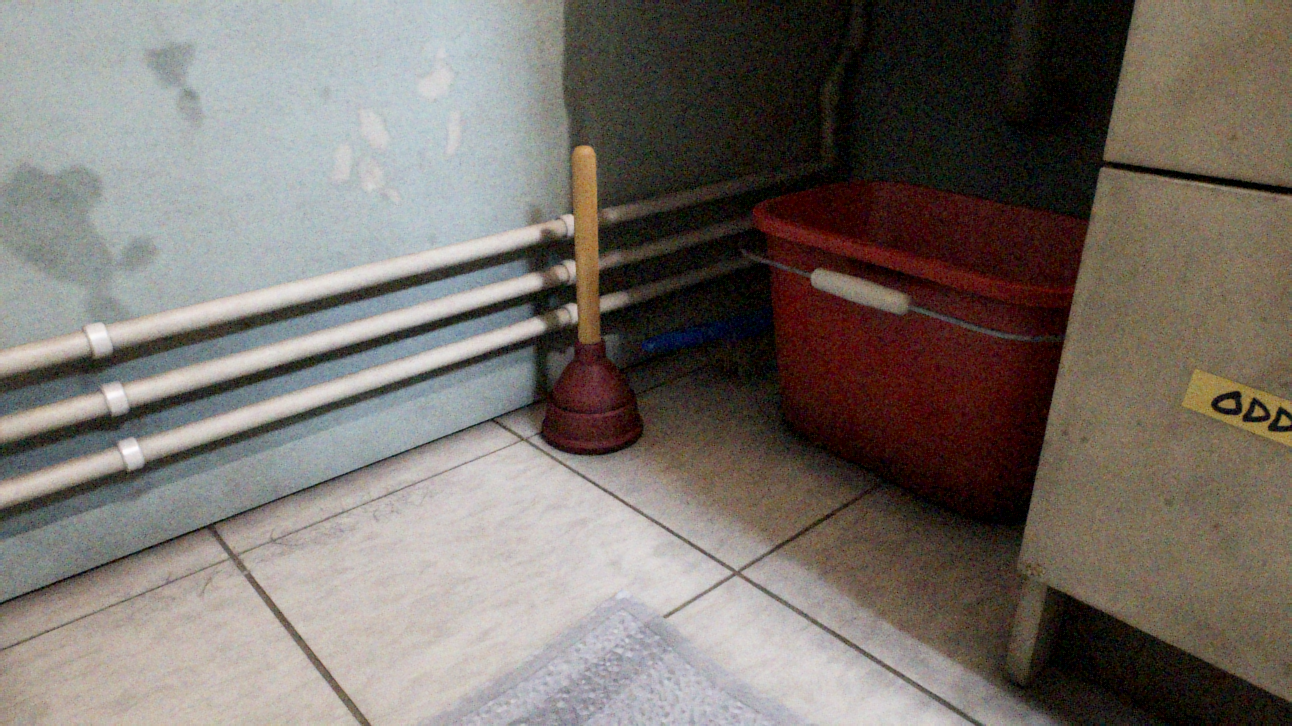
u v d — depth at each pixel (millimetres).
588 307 890
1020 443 743
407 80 804
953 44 1101
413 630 681
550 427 932
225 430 764
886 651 653
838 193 955
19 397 680
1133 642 589
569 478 875
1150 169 457
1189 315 451
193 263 733
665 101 1013
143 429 748
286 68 733
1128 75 441
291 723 600
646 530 795
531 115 902
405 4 781
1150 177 447
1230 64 408
